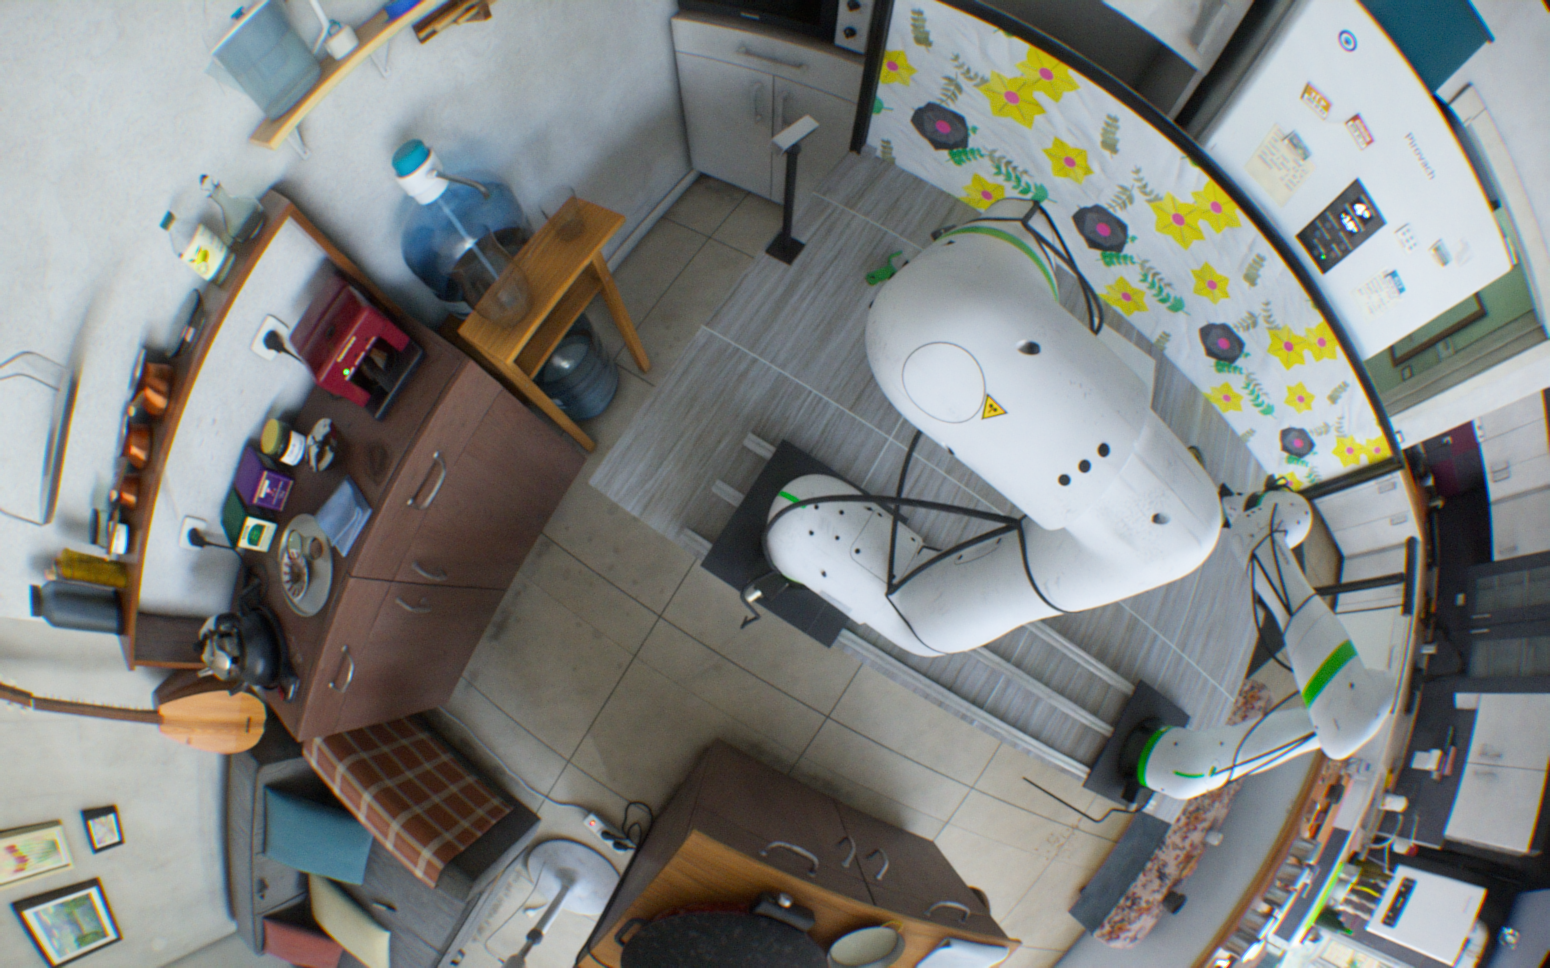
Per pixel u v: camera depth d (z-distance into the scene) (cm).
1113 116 57.1
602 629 160.3
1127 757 74.7
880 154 107.0
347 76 47.7
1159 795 76.0
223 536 71.7
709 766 118.1
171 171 23.2
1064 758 78.7
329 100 48.2
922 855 117.8
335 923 80.9
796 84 120.0
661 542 165.5
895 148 102.4
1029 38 52.7
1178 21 33.7
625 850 139.1
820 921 70.7
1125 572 28.3
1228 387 85.9
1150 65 72.2
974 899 92.7
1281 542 49.7
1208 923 63.7
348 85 49.6
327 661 77.9
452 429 91.7
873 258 101.5
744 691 156.0
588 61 101.9
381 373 74.3
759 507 89.1
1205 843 92.5
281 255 61.0
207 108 22.7
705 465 93.4
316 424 78.1
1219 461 91.8
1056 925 127.8
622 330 147.0
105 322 22.1
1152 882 96.2
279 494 78.5
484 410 98.8
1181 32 35.6
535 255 88.8
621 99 125.0
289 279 66.4
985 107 76.3
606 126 128.9
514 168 109.8
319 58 38.4
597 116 122.3
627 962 62.0
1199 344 85.2
